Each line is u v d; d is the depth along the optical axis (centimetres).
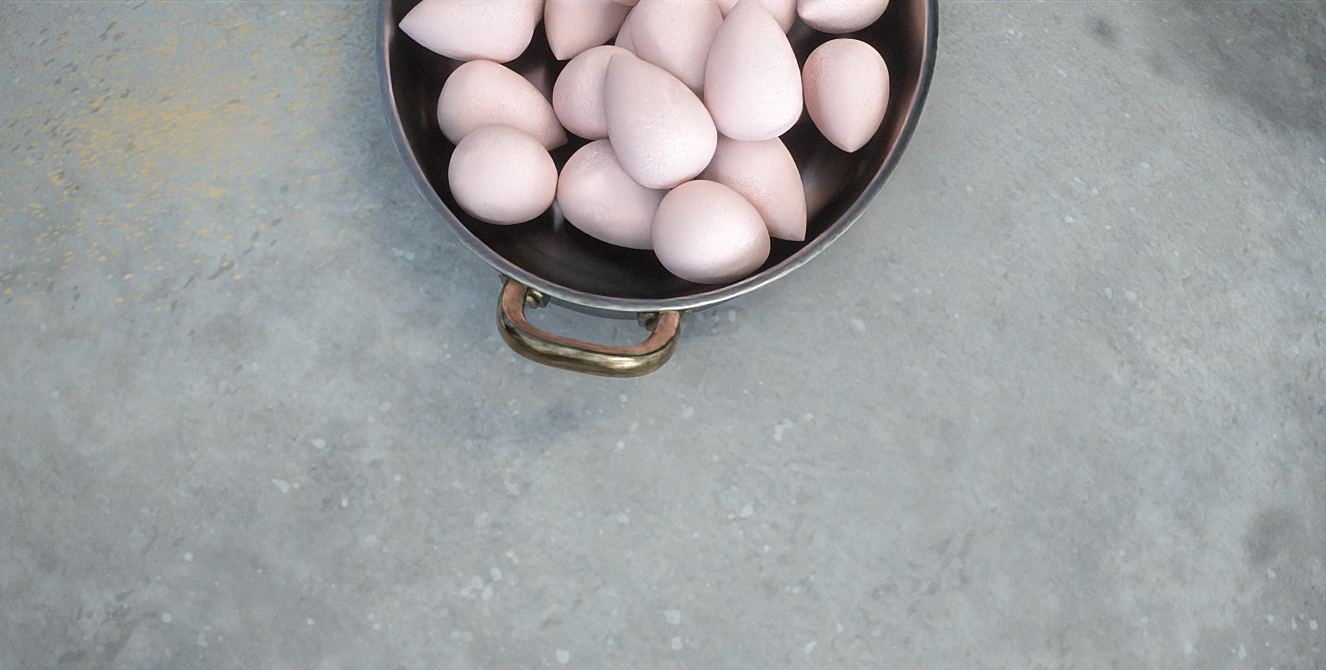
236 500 40.2
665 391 44.5
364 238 46.0
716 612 40.6
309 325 43.9
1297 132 56.3
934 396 45.8
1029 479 44.5
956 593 41.9
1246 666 41.6
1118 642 41.6
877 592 41.6
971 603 41.8
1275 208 53.3
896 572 42.1
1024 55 55.5
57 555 38.0
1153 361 47.9
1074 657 41.2
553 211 47.5
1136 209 51.8
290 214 46.1
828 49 47.8
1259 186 53.8
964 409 45.6
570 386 44.1
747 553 41.8
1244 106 56.5
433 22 45.4
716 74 42.7
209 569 38.8
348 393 42.8
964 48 55.1
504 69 46.0
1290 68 58.8
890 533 42.8
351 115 48.8
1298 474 46.1
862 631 40.9
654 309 40.3
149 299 43.5
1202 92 56.4
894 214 49.7
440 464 41.9
